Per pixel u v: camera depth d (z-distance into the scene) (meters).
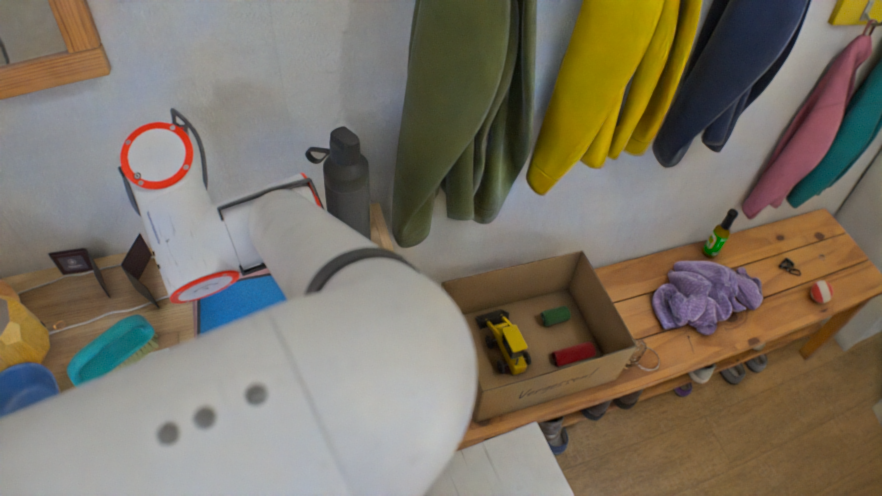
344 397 0.204
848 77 1.117
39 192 0.822
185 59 0.749
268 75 0.812
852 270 1.515
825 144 1.234
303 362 0.209
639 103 0.962
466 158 0.919
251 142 0.893
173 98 0.788
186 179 0.570
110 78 0.729
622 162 1.218
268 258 0.456
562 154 0.975
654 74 0.909
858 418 1.650
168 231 0.545
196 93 0.795
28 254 0.905
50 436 0.182
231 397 0.198
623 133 1.025
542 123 0.987
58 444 0.180
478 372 1.270
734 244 1.568
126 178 0.579
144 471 0.178
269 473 0.189
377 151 0.990
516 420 1.198
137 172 0.544
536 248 1.369
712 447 1.599
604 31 0.793
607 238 1.434
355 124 0.932
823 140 1.229
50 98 0.716
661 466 1.562
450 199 1.005
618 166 1.224
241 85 0.810
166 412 0.192
